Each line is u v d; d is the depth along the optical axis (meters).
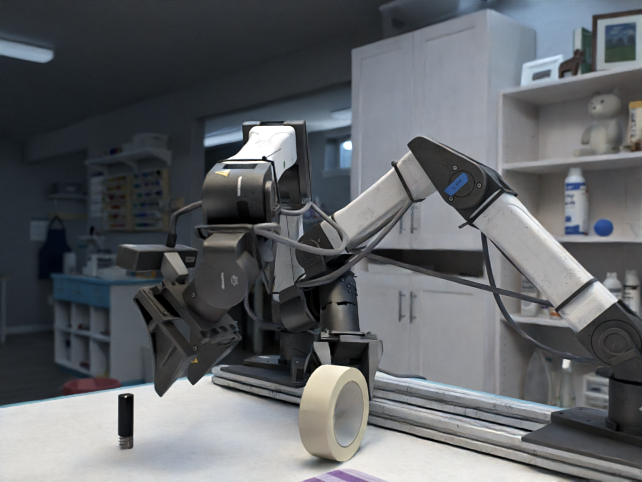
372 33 3.638
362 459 0.788
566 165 2.529
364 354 0.898
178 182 5.197
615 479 0.699
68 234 8.385
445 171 0.838
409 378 1.266
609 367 0.747
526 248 0.806
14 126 7.007
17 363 6.017
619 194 2.605
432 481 0.718
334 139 7.113
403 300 2.940
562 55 2.602
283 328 1.157
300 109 5.956
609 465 0.703
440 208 2.800
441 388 1.033
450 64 2.767
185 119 5.124
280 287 1.078
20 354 6.492
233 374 1.152
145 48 4.121
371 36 3.643
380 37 3.593
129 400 0.814
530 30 2.855
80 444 0.835
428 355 2.842
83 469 0.744
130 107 5.830
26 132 7.390
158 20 3.596
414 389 1.045
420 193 0.886
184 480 0.713
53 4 3.369
